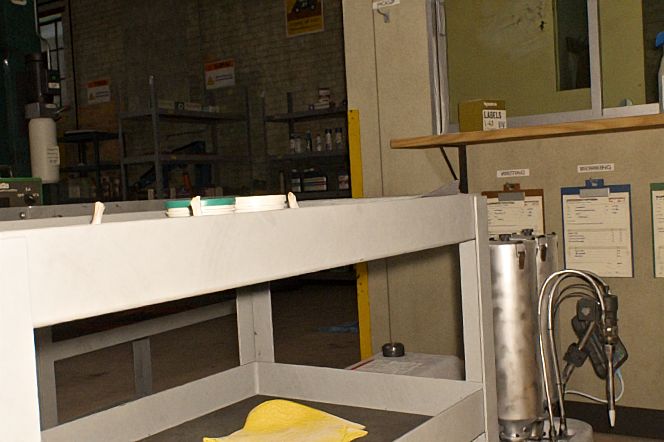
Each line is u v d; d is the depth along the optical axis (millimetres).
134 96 9168
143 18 9009
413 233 963
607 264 2624
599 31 2668
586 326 2298
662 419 2575
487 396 1129
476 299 1162
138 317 2465
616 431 2660
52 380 1923
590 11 2662
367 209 874
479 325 1162
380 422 1185
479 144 2874
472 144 2856
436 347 3023
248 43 8177
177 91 8783
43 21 10212
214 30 8425
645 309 2587
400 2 3018
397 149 3065
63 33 9801
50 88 5133
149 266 603
